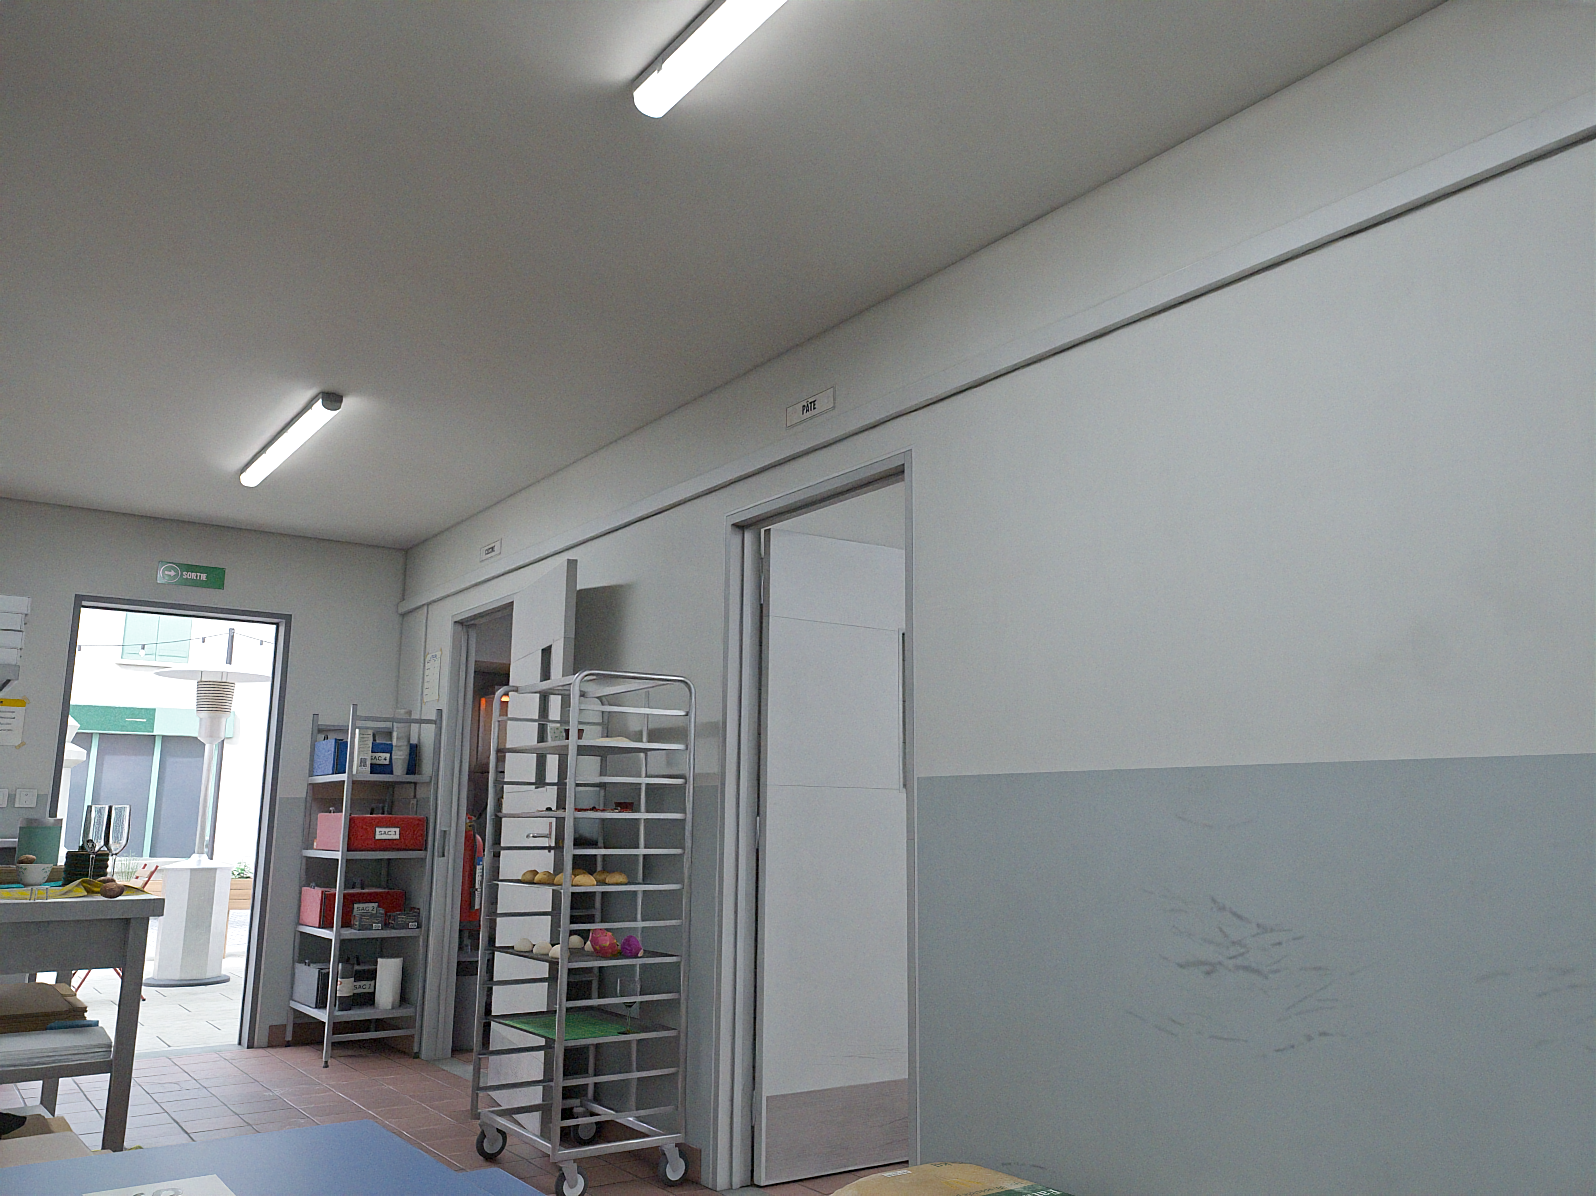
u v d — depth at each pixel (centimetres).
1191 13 238.4
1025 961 293.9
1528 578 212.0
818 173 296.2
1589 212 211.0
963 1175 277.0
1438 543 224.9
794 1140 399.2
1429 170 231.0
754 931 407.5
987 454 323.3
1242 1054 245.7
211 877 889.4
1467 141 229.1
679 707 438.8
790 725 420.0
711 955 404.6
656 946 433.8
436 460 533.2
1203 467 267.7
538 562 554.3
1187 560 268.4
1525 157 218.7
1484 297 223.3
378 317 383.6
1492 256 223.0
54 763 600.6
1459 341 225.9
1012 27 242.5
